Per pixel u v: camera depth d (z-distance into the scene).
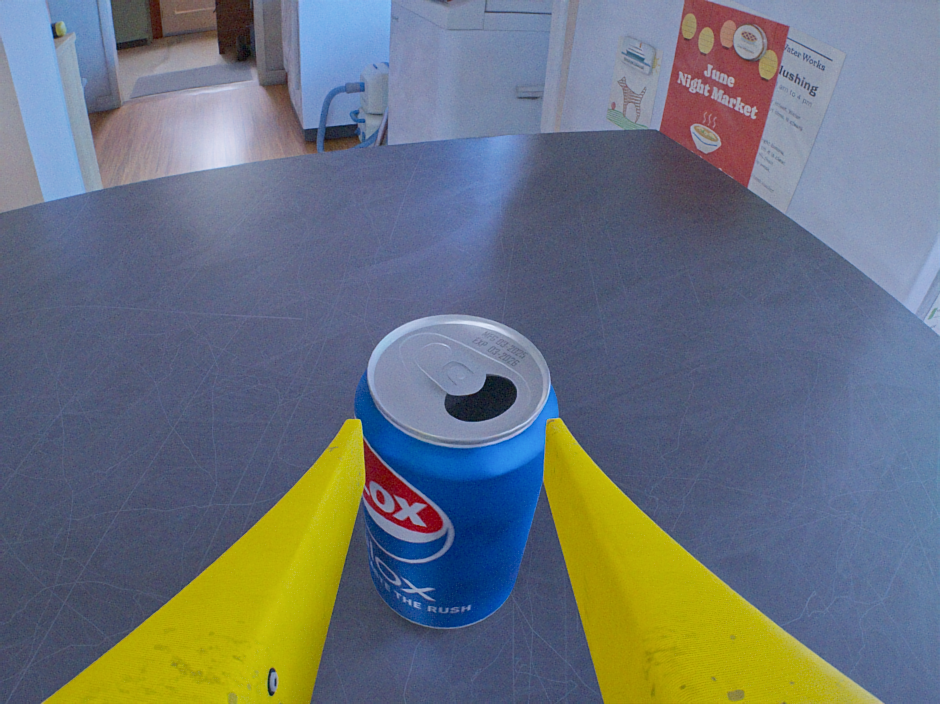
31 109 0.779
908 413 0.361
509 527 0.191
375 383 0.177
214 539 0.258
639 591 0.075
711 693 0.055
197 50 4.467
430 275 0.434
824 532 0.285
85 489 0.268
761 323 0.424
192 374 0.338
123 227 0.461
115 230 0.457
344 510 0.120
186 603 0.069
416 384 0.179
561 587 0.257
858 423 0.350
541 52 1.523
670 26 0.789
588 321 0.407
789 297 0.456
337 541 0.111
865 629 0.240
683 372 0.375
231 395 0.328
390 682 0.218
